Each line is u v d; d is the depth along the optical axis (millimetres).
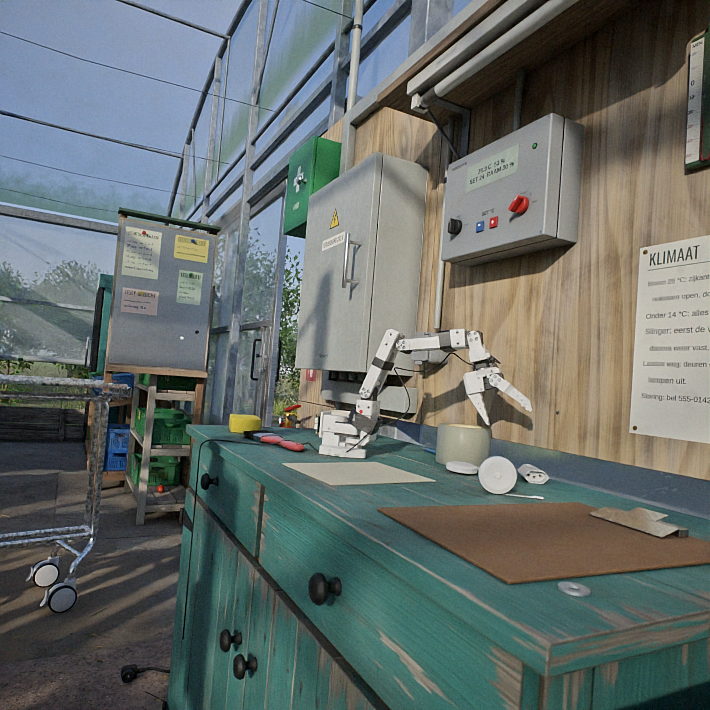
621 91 931
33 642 1936
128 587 2471
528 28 902
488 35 975
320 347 1571
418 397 1391
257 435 1167
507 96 1190
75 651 1900
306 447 1142
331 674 608
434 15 1645
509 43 944
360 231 1408
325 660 621
